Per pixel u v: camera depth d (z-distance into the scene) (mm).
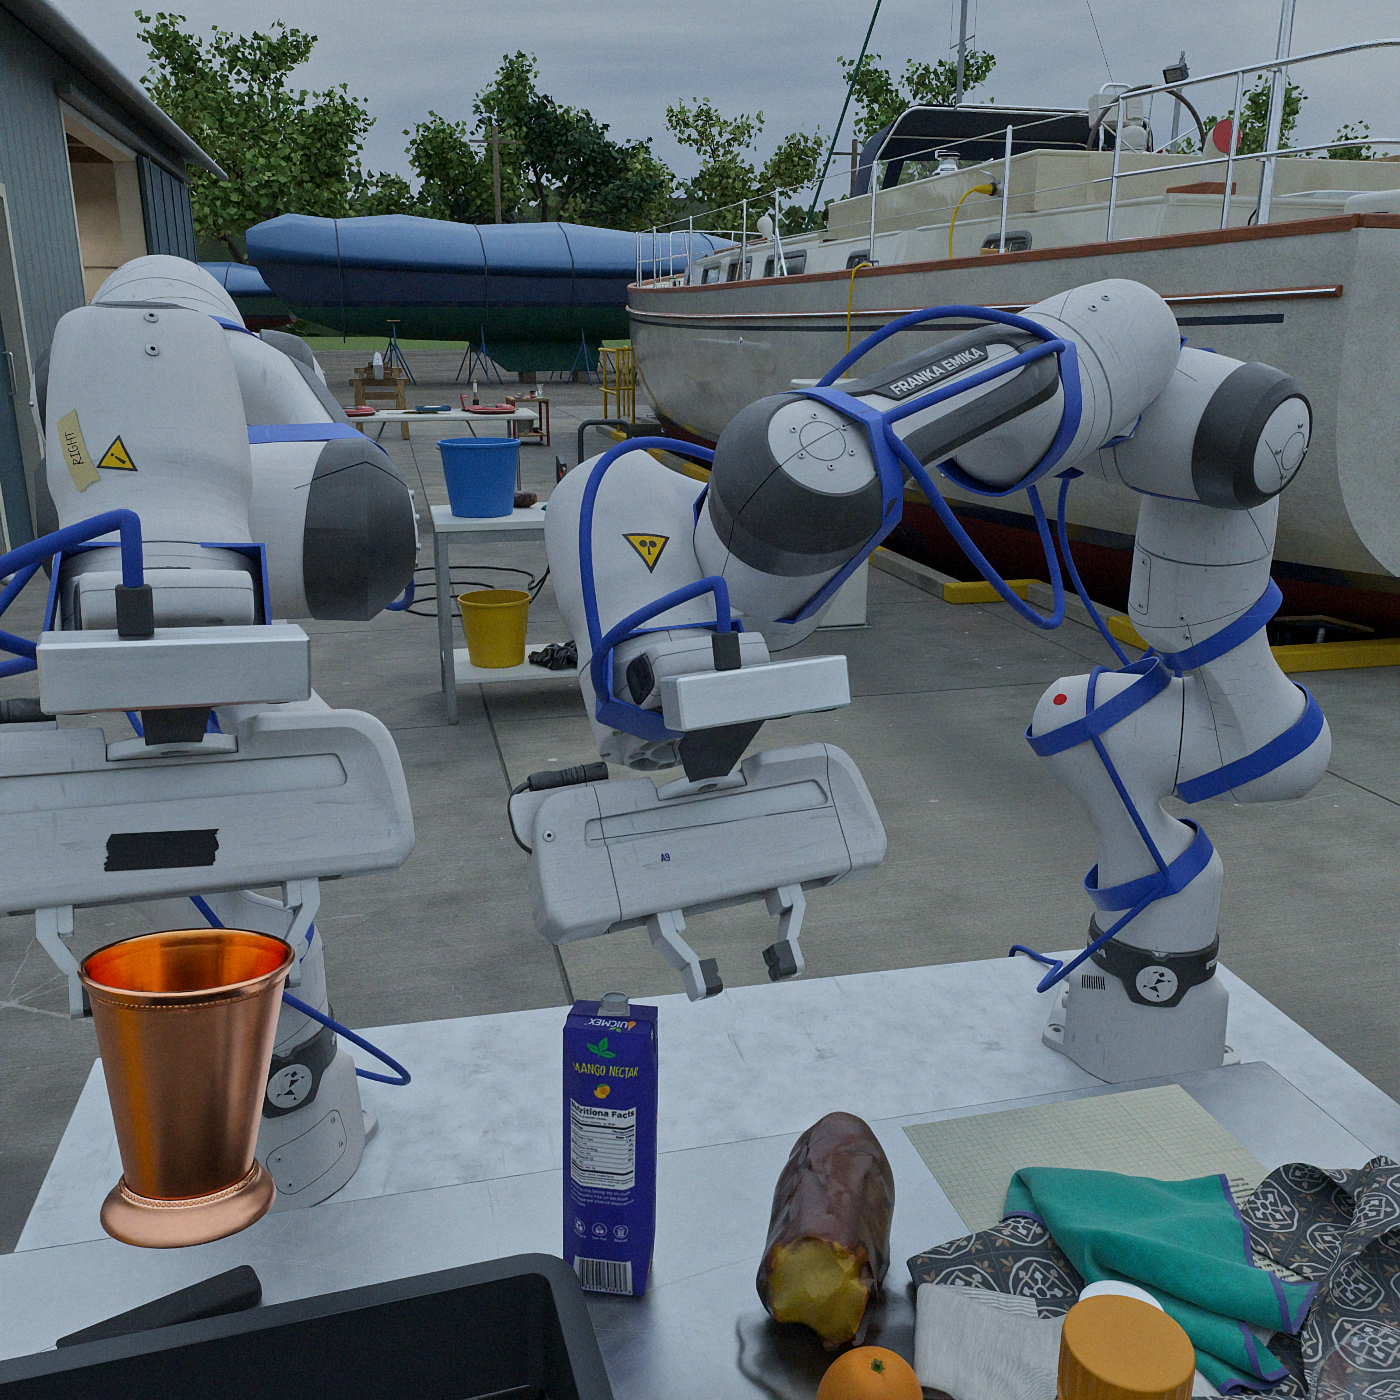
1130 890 1160
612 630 608
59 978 2670
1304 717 1083
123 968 527
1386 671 5047
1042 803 3653
